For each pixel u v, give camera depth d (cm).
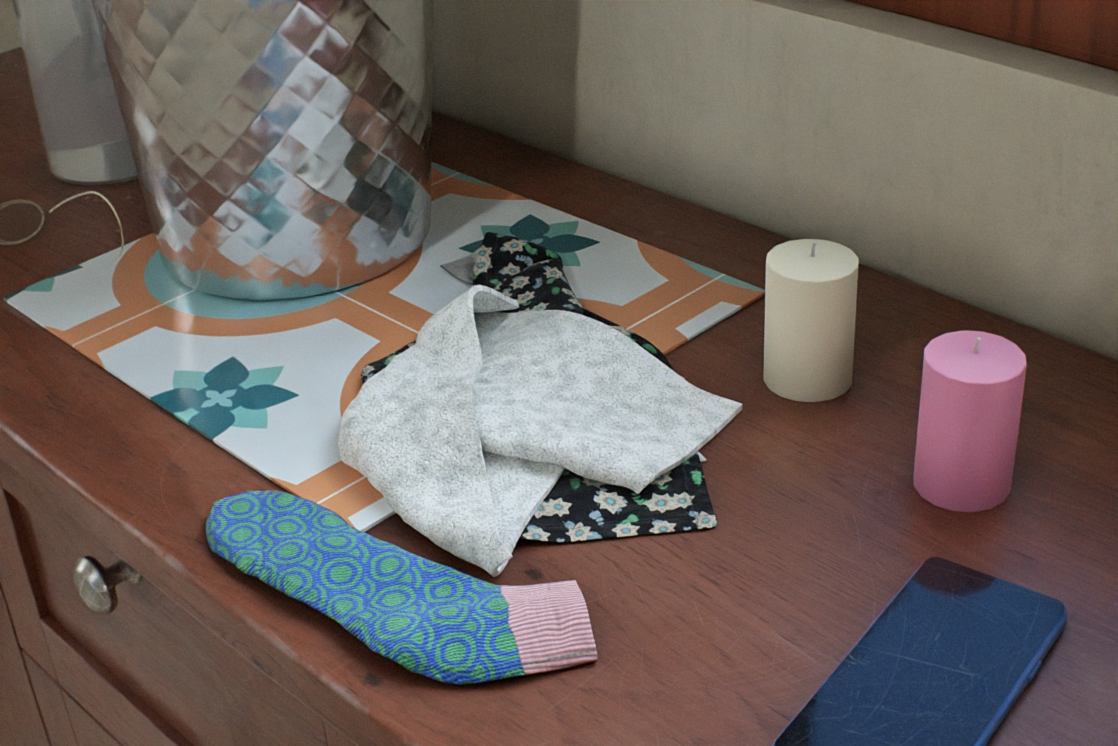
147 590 83.9
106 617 93.5
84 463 82.0
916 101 90.5
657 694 64.9
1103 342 87.4
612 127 110.3
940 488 74.7
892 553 72.3
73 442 83.8
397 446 77.6
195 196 92.8
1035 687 63.7
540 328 87.0
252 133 89.5
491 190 109.0
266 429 83.7
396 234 97.9
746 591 70.5
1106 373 84.9
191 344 92.1
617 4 105.2
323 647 68.4
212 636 79.5
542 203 107.4
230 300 96.7
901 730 60.7
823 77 94.9
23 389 89.0
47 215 107.4
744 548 73.3
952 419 72.5
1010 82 85.3
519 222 104.3
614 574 72.1
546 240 101.8
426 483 76.3
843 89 94.2
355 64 89.5
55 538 94.8
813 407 83.5
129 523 77.1
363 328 92.8
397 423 78.9
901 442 80.2
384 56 90.9
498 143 117.0
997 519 74.0
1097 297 86.5
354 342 91.4
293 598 71.5
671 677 65.8
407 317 93.7
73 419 85.9
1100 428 80.2
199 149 90.6
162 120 90.5
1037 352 87.3
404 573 70.9
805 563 72.0
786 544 73.3
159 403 86.5
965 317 91.1
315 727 74.4
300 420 84.3
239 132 89.4
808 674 65.4
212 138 89.9
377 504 77.3
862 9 94.4
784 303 81.7
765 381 85.8
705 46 100.9
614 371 84.2
